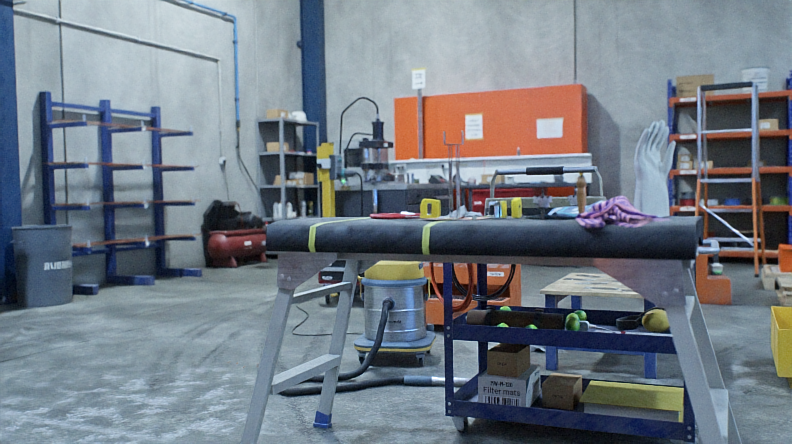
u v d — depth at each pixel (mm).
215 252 8239
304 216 9809
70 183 6745
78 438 2572
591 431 2544
